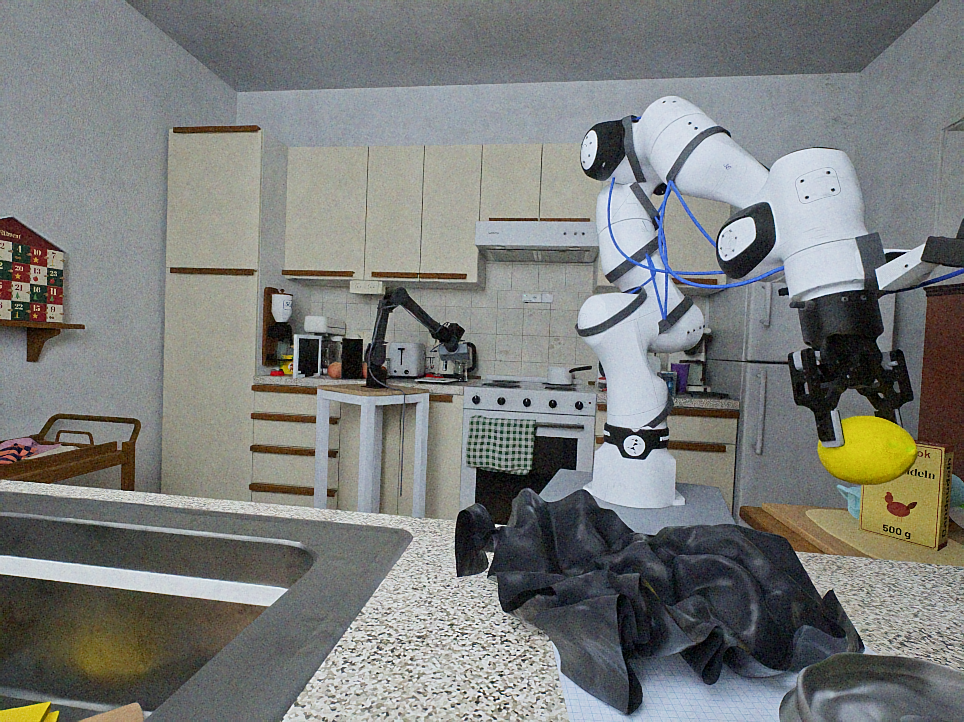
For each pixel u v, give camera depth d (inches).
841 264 21.95
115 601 19.62
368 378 84.05
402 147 105.20
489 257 111.44
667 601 13.78
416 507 85.44
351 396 78.70
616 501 37.15
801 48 97.25
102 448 71.66
